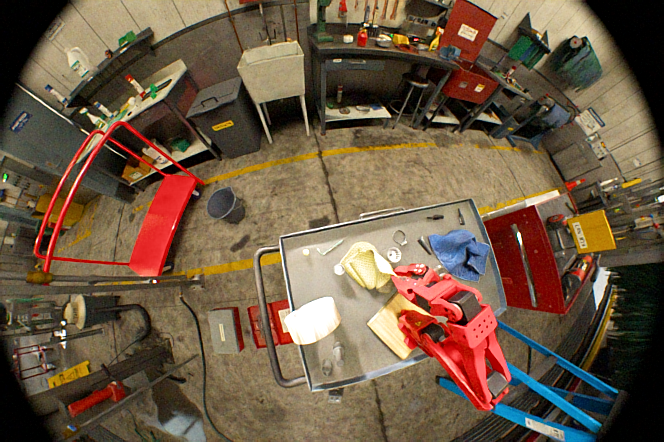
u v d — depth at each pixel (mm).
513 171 1562
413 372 936
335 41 786
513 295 406
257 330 1036
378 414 832
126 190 1313
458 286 155
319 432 785
